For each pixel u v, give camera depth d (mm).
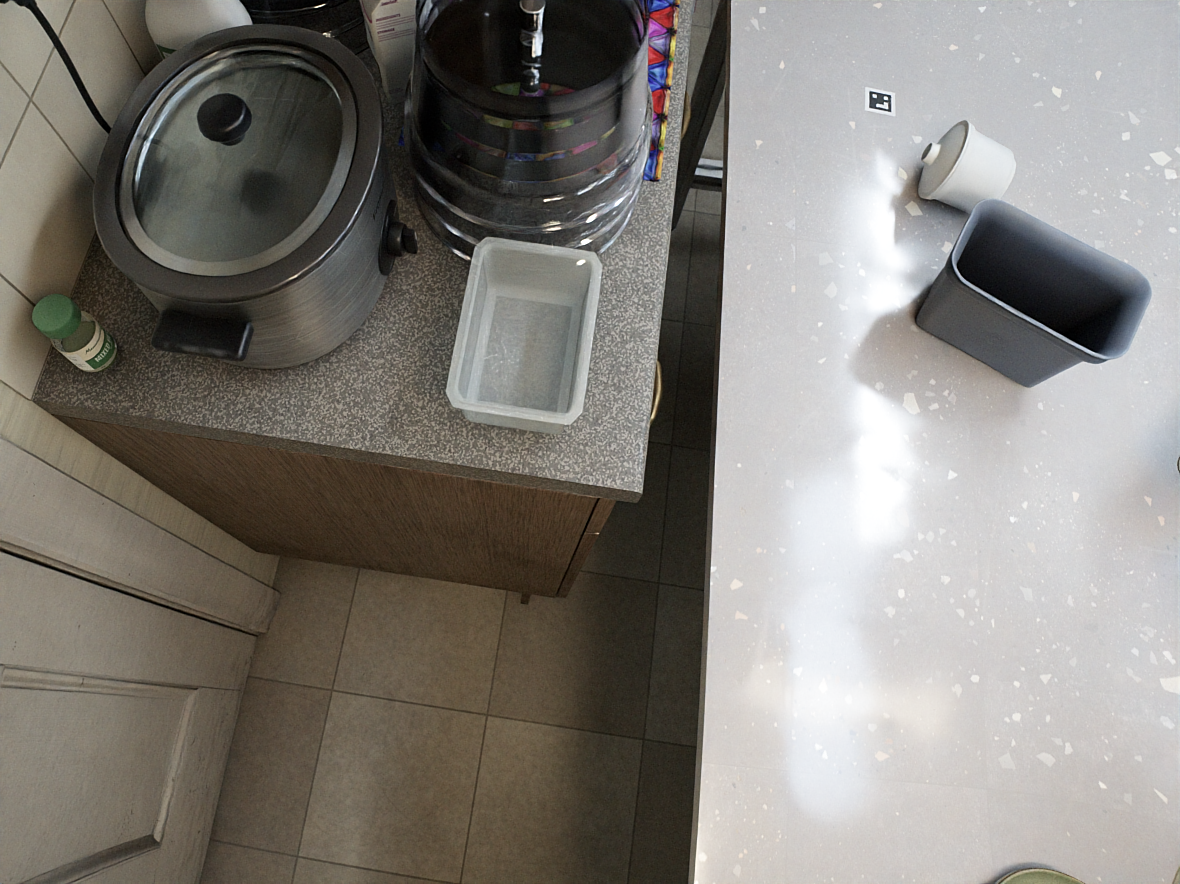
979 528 897
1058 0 1169
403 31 784
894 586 872
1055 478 920
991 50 1137
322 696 1534
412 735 1516
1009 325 877
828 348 966
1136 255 1027
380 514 1000
